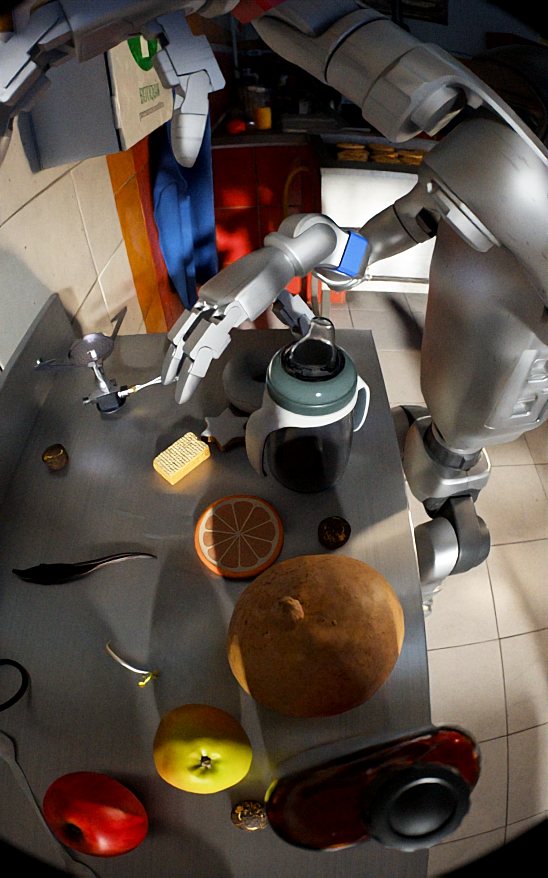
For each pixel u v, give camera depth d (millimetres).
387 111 162
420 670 284
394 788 84
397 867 170
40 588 344
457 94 144
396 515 378
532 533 1282
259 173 1677
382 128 177
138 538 377
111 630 320
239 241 1948
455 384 459
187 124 183
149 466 430
